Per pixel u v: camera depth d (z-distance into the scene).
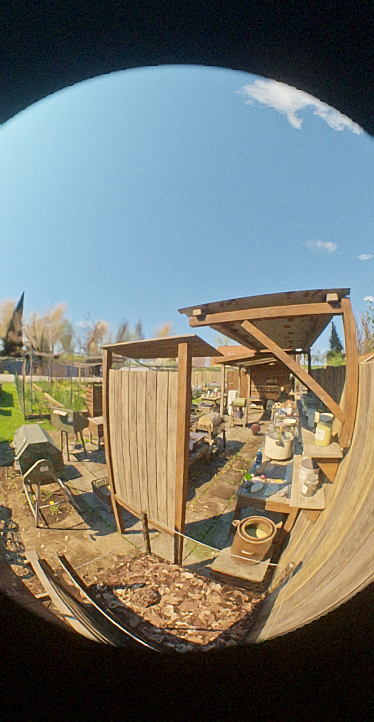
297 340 1.502
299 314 0.597
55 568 0.466
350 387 0.454
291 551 0.552
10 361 12.278
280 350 0.645
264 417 6.453
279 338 1.484
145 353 1.374
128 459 1.155
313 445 0.615
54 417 2.692
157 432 1.003
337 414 0.478
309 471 0.668
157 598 0.293
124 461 1.184
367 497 0.181
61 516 1.199
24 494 1.271
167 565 0.592
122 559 0.845
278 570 0.526
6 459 1.809
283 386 7.699
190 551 1.038
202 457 3.374
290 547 0.623
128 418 1.172
